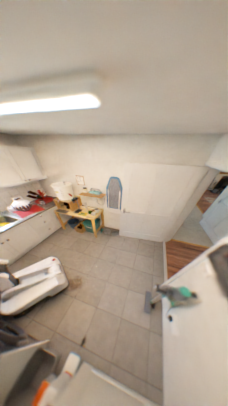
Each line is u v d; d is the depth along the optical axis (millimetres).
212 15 160
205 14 159
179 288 801
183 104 456
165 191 1500
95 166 1702
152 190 1515
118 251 2069
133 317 1253
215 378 519
